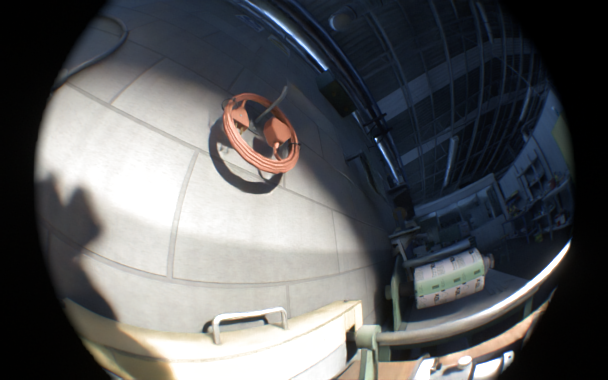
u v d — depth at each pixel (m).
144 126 0.144
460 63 2.624
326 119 0.843
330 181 0.559
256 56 0.505
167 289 0.113
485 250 2.847
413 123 5.171
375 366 0.148
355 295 0.415
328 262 0.376
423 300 0.380
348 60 1.508
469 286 0.271
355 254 0.510
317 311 0.242
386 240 0.946
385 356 0.308
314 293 0.296
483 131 5.683
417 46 2.608
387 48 2.878
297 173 0.418
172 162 0.177
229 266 0.194
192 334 0.093
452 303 0.372
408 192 1.836
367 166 0.851
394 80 3.746
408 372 0.127
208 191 0.213
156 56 0.156
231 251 0.207
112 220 0.084
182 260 0.146
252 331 0.143
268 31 0.856
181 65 0.214
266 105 0.332
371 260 0.613
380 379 0.142
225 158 0.259
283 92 0.302
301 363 0.115
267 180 0.323
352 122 1.618
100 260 0.053
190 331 0.103
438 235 4.549
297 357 0.118
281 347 0.115
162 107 0.174
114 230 0.083
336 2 1.842
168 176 0.167
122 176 0.108
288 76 0.678
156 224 0.135
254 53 0.503
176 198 0.169
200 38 0.274
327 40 2.763
